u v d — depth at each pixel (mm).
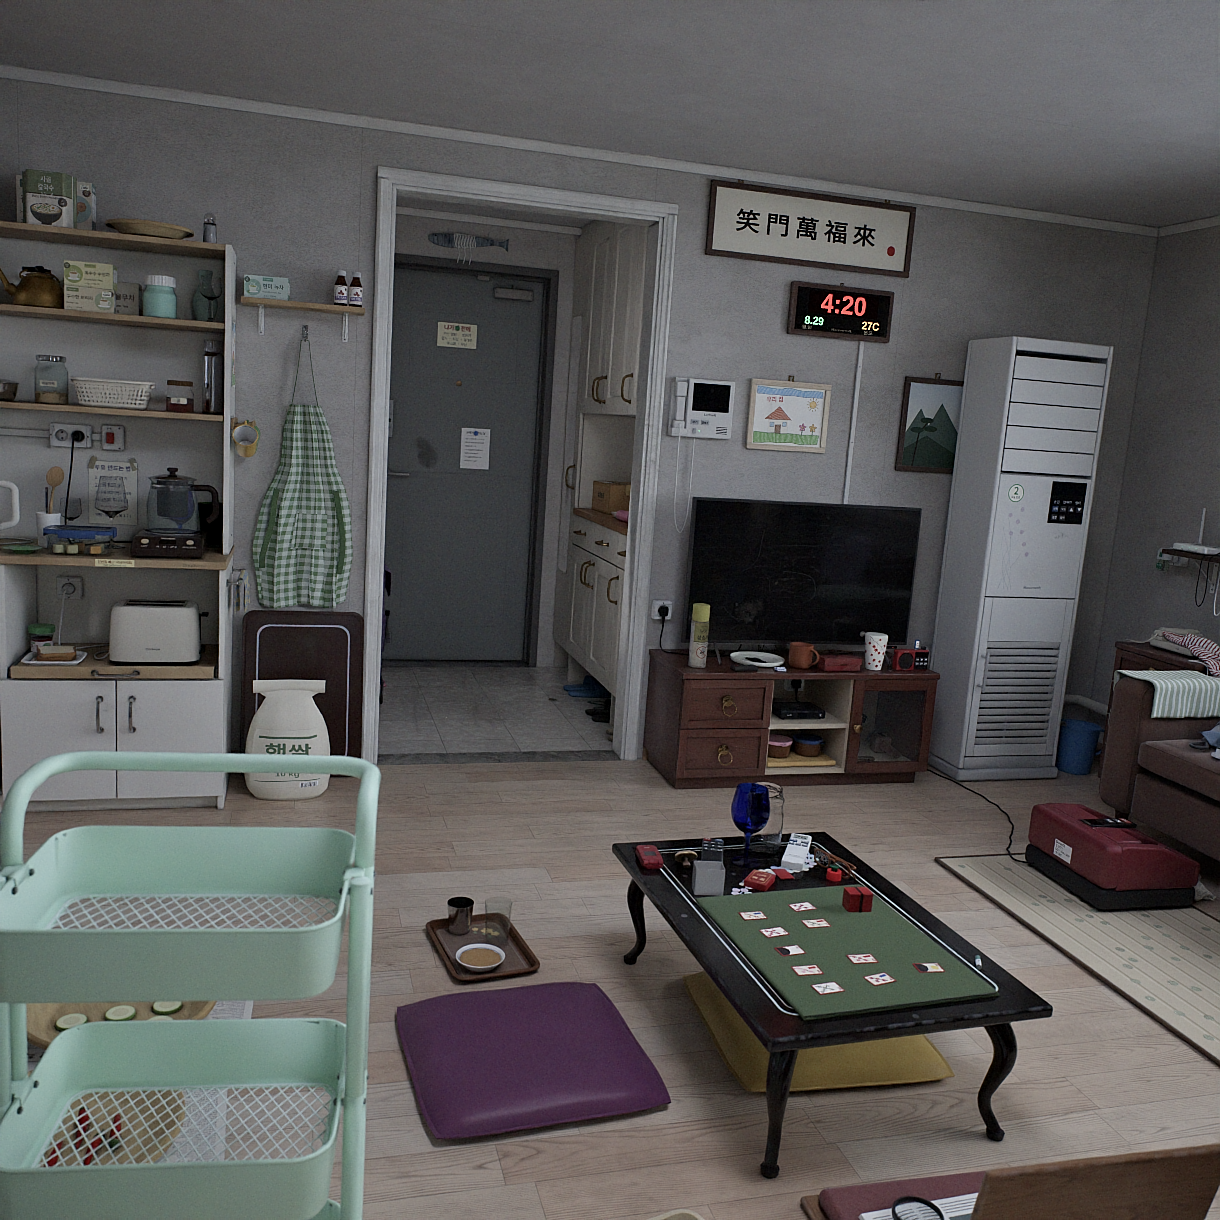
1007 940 3009
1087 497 4338
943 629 4528
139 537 3416
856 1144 2094
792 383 4280
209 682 3467
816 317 4243
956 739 4424
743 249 4140
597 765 4295
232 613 3862
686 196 4056
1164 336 4583
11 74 3407
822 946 2226
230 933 1174
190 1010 2379
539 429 5761
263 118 3629
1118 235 4575
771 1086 1951
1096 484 4765
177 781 3495
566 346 5655
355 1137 1357
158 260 3594
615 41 2808
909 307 4378
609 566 4853
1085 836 3267
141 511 3717
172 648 3470
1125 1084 2356
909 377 4411
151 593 3774
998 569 4286
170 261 3604
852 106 3219
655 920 2984
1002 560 4283
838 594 4294
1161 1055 2481
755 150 3796
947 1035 2503
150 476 3499
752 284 4185
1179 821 3482
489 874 3208
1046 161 3678
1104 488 4780
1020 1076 2359
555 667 5930
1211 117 3091
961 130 3386
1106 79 2839
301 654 3898
